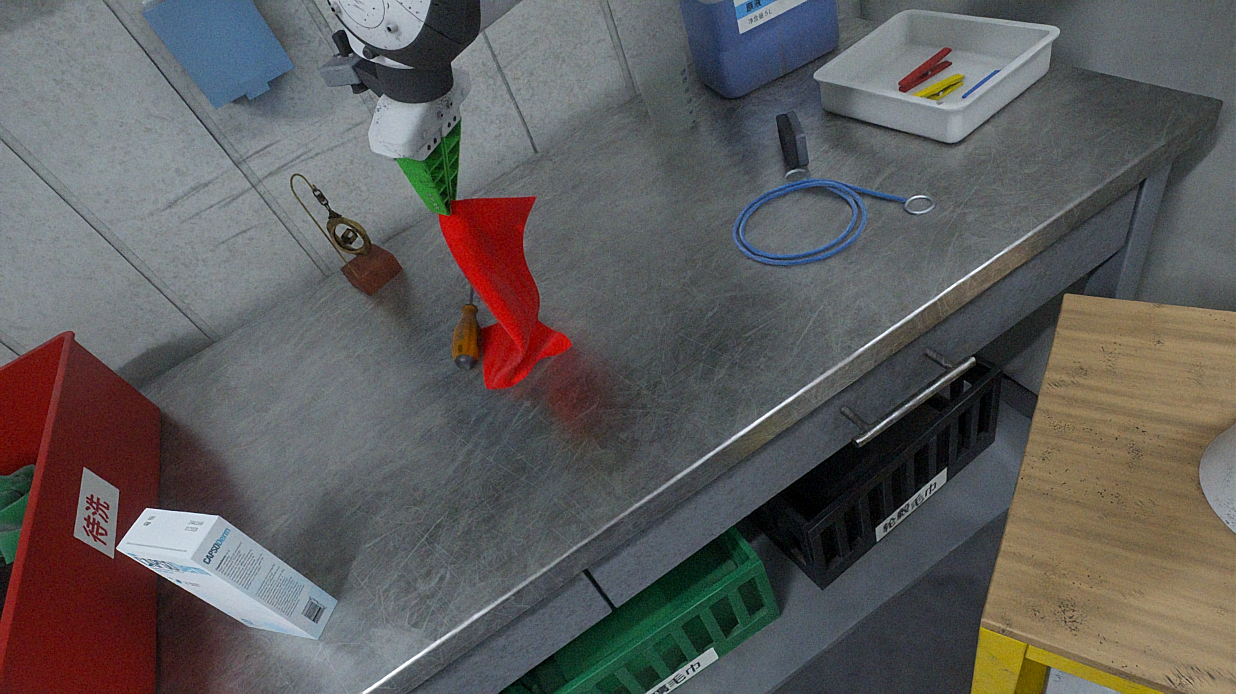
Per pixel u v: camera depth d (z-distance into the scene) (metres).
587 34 1.046
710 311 0.707
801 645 1.054
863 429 0.666
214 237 0.953
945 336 0.711
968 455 1.134
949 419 1.024
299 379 0.864
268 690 0.570
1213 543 0.527
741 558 1.057
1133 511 0.560
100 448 0.739
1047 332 1.293
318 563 0.647
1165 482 0.567
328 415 0.795
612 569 0.652
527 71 1.034
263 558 0.541
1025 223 0.650
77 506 0.652
